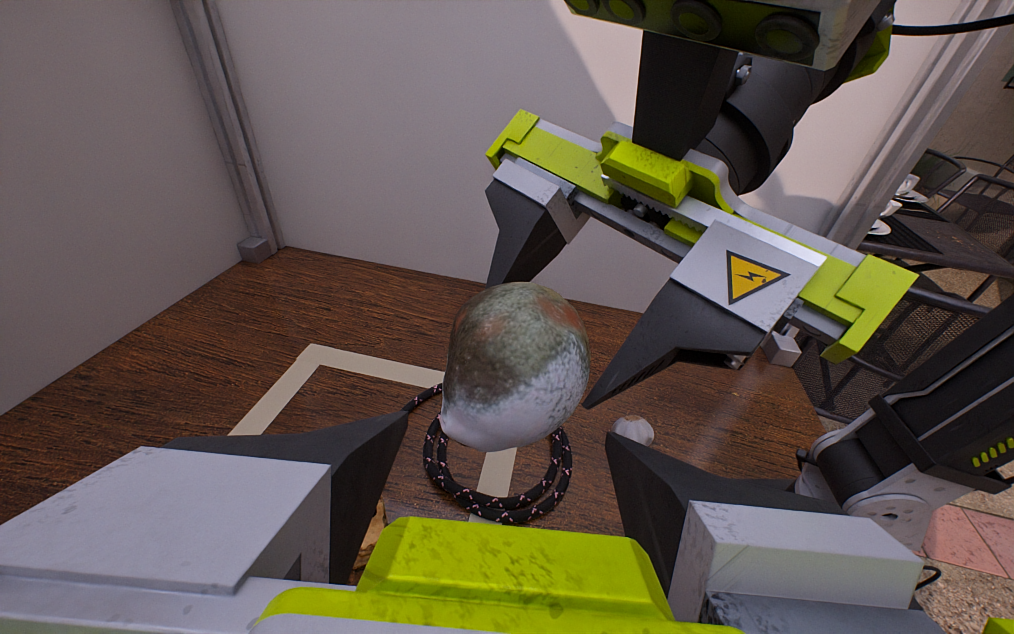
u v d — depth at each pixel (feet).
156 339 1.912
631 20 0.409
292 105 2.129
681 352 0.549
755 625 0.211
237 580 0.169
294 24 1.896
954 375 0.949
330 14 1.843
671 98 0.451
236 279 2.355
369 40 1.876
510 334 0.458
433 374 1.903
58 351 1.662
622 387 0.532
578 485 1.522
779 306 0.428
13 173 1.428
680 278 0.478
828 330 0.447
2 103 1.369
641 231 0.571
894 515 1.071
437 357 1.998
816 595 0.230
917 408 1.007
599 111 1.867
